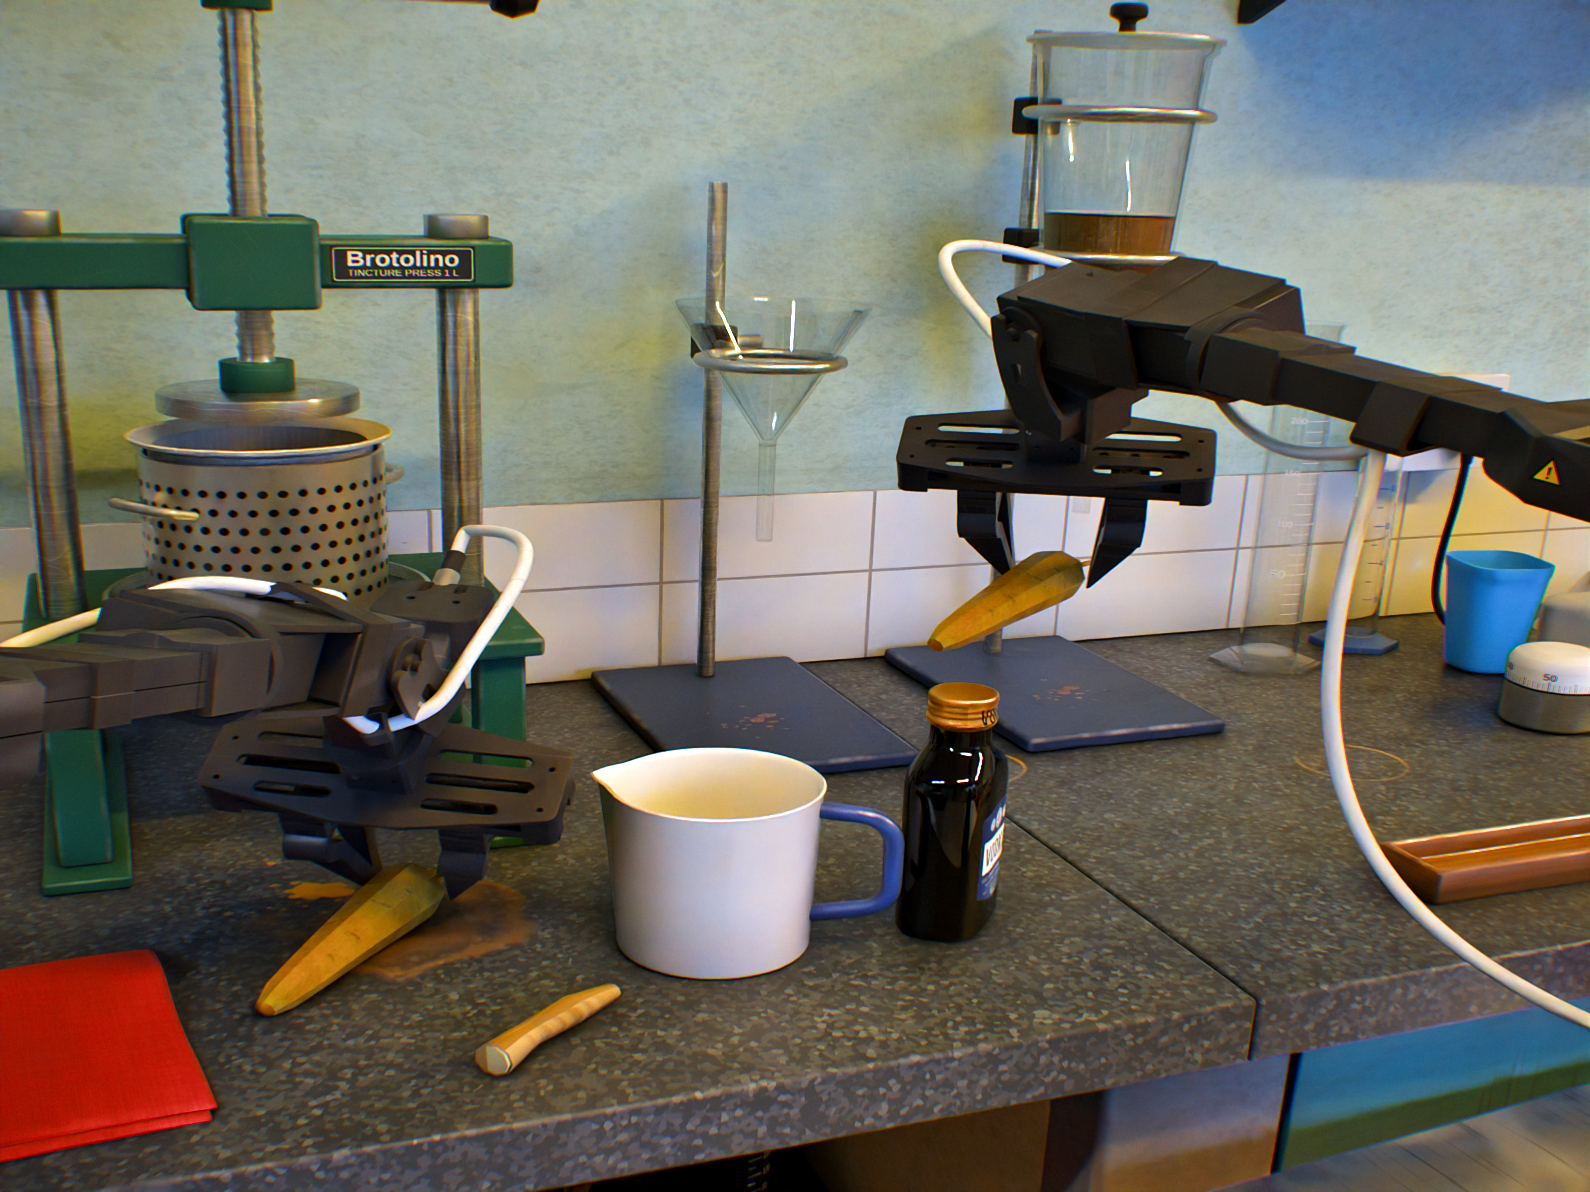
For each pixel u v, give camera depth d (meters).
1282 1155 0.836
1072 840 0.925
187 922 0.796
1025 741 1.059
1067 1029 0.721
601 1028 0.711
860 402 1.192
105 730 0.990
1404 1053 0.841
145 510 0.830
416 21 1.009
